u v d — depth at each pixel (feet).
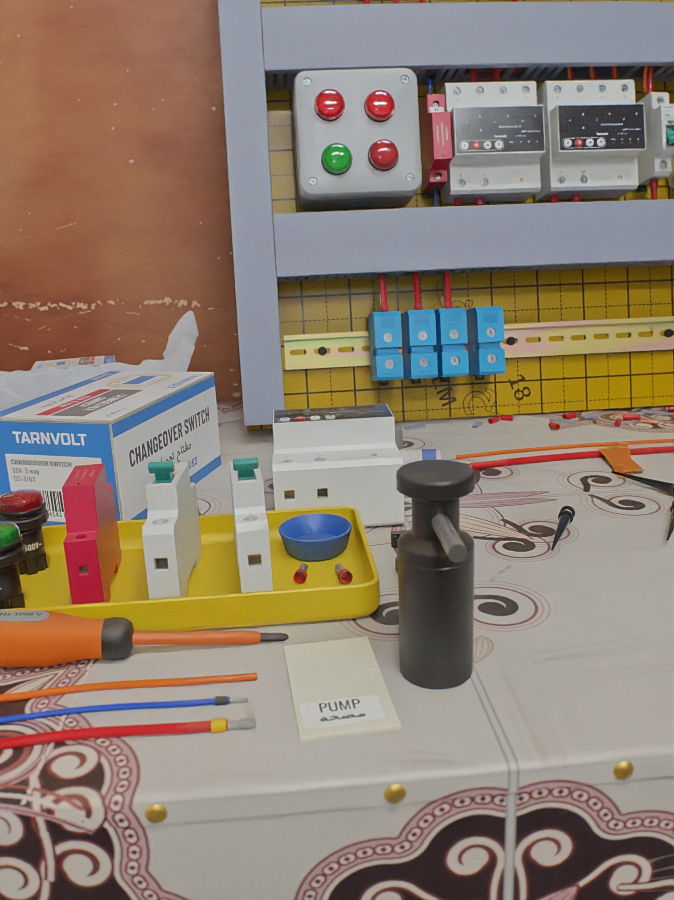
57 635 1.282
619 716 1.120
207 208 3.033
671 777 1.062
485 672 1.247
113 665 1.312
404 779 1.025
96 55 2.855
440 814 1.046
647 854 1.095
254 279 2.491
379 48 2.457
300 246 2.492
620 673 1.225
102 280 3.074
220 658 1.321
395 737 1.100
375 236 2.505
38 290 3.065
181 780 1.031
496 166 2.539
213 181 3.008
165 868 1.036
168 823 1.017
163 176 2.988
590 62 2.507
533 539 1.743
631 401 2.811
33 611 1.316
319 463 1.797
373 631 1.387
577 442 2.448
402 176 2.447
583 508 1.909
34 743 1.106
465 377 2.763
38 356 3.134
